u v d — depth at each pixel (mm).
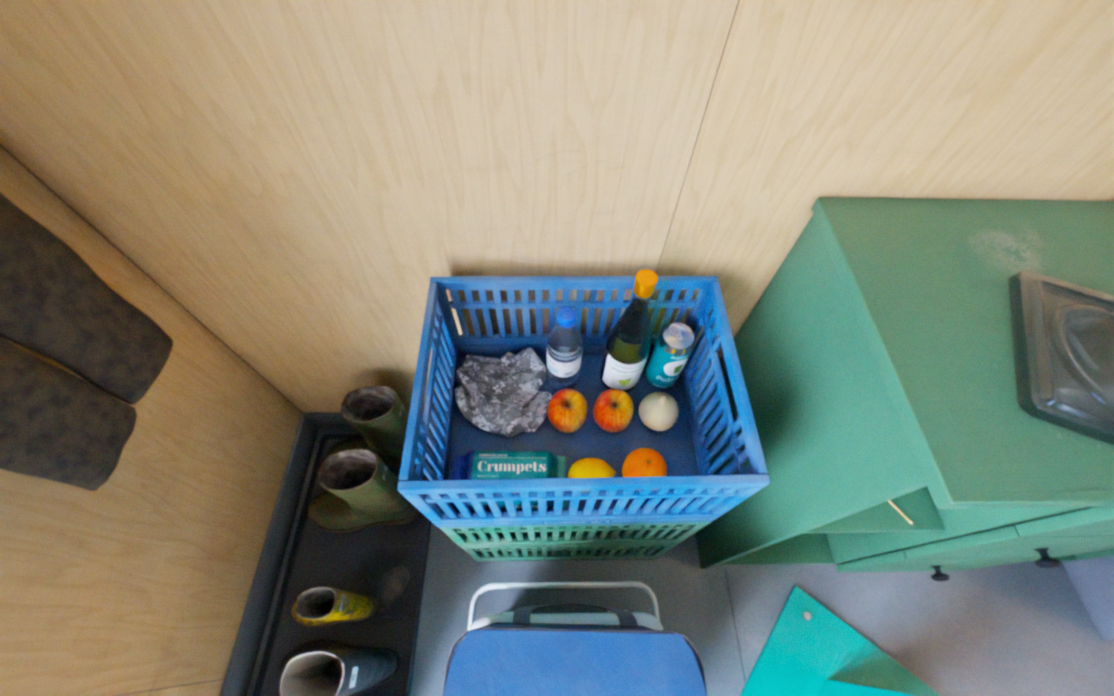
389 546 1198
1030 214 656
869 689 923
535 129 570
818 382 677
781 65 510
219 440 961
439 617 1125
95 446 618
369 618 1116
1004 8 466
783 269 777
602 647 602
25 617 604
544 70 510
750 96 539
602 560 1201
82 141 574
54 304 573
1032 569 1219
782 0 457
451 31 475
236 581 1013
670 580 1181
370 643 1090
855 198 663
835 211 648
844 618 1148
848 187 653
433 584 1161
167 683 829
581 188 647
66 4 450
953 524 798
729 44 490
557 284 744
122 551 742
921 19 473
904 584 1192
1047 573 1215
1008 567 1220
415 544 1202
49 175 615
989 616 1159
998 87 534
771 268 799
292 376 1106
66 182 625
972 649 1122
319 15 461
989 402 500
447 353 836
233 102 535
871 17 471
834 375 639
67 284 591
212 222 690
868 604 1166
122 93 524
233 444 1004
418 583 1158
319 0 450
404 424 1072
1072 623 1156
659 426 825
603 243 740
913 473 501
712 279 749
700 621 1136
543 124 564
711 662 1093
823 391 665
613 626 791
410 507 1168
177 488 852
